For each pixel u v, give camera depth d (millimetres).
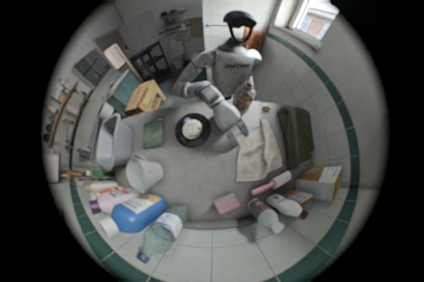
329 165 169
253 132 374
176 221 165
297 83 383
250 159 340
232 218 259
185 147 353
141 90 930
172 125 382
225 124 271
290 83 457
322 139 248
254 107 417
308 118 317
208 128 377
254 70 977
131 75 961
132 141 353
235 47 226
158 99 1345
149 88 963
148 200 204
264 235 120
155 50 1216
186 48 1580
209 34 493
